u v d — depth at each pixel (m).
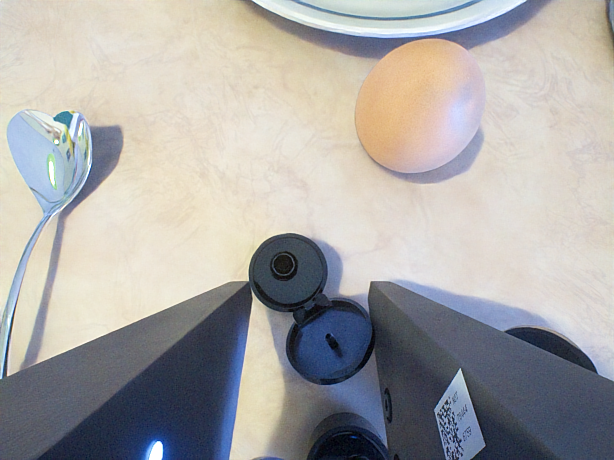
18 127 0.144
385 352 0.091
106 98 0.165
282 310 0.119
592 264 0.135
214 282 0.140
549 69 0.159
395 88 0.103
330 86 0.161
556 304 0.132
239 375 0.099
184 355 0.057
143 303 0.139
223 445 0.081
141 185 0.152
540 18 0.167
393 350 0.082
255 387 0.129
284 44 0.169
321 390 0.128
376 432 0.114
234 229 0.145
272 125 0.157
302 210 0.146
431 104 0.099
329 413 0.125
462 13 0.149
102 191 0.152
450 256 0.139
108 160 0.156
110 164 0.155
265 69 0.165
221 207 0.148
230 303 0.089
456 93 0.097
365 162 0.151
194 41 0.171
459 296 0.134
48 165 0.151
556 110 0.154
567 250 0.137
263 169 0.152
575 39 0.163
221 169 0.152
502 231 0.140
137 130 0.159
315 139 0.154
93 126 0.161
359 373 0.129
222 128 0.158
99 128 0.161
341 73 0.163
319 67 0.164
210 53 0.169
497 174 0.147
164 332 0.059
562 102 0.155
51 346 0.136
